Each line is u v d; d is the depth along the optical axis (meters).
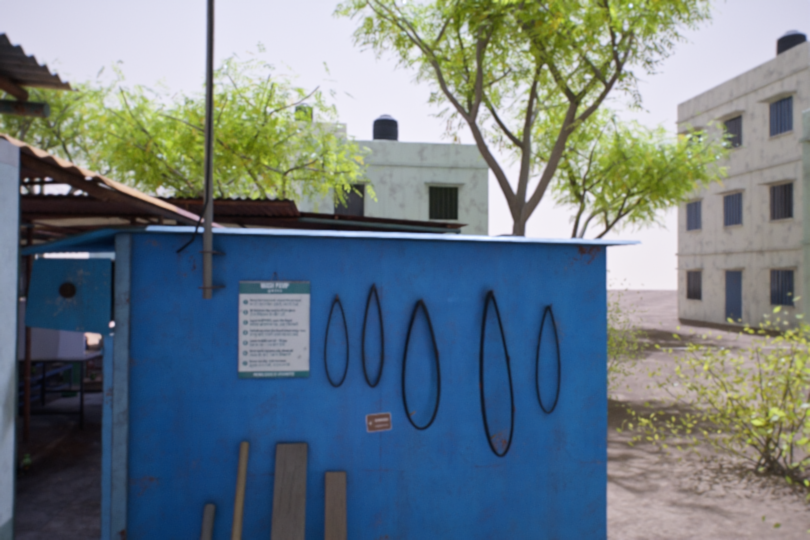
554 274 2.912
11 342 1.661
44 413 7.385
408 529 2.796
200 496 2.674
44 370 8.768
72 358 7.424
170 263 2.674
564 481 2.901
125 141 12.807
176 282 2.676
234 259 2.712
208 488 2.679
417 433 2.809
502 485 2.860
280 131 12.230
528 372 2.886
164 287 2.669
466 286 2.853
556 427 2.900
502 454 2.698
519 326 2.884
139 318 2.653
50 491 5.317
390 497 2.787
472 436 2.844
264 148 12.529
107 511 2.602
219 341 2.697
